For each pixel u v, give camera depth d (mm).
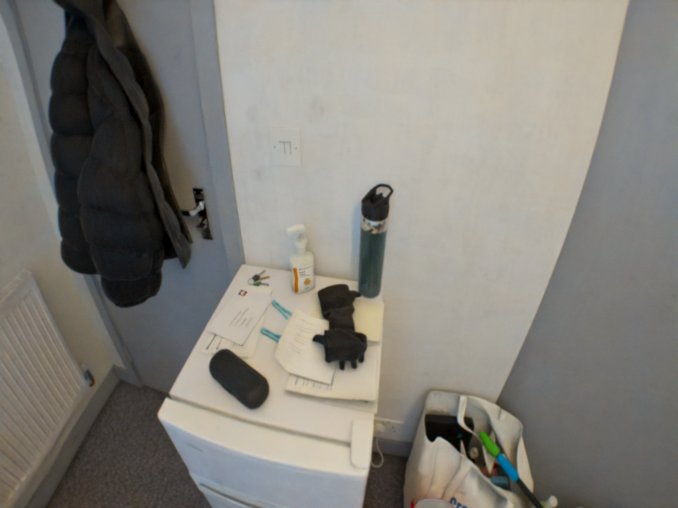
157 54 728
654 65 511
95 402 1417
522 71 608
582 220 764
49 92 823
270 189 866
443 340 1019
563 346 918
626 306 732
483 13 571
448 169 749
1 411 820
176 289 1146
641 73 538
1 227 873
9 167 882
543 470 1121
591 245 765
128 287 760
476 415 1151
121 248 684
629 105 583
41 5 678
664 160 559
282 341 699
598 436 899
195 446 609
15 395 879
